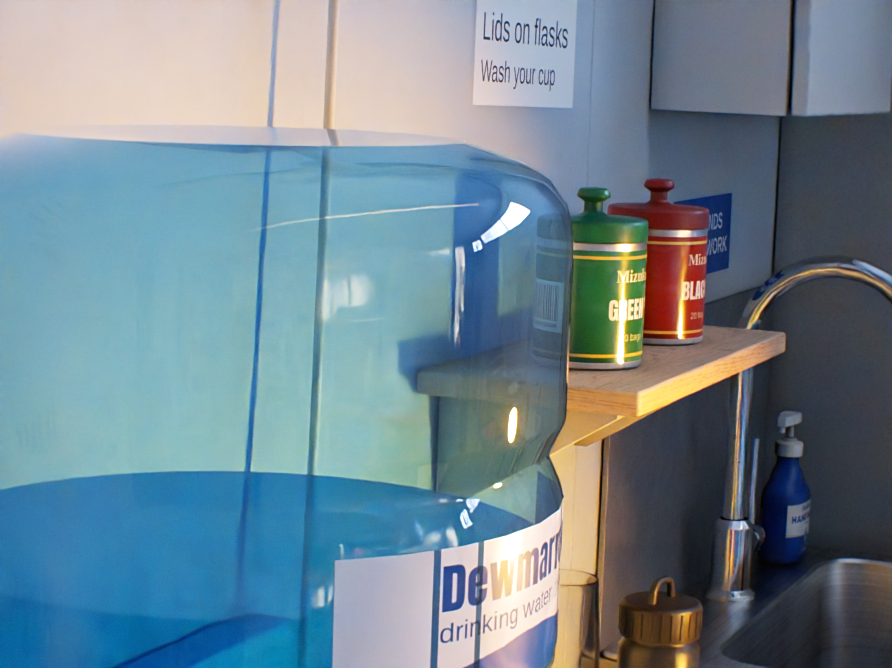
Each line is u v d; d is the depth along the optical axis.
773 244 2.385
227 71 1.236
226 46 1.232
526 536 0.798
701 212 1.681
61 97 1.083
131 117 1.146
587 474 1.873
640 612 1.641
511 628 0.795
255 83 1.268
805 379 2.382
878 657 2.315
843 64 1.992
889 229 2.323
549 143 1.719
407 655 0.756
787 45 1.879
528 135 1.676
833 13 1.941
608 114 1.843
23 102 1.052
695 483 2.154
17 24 1.041
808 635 2.257
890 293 2.033
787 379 2.391
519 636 0.801
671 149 2.014
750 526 2.127
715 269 2.172
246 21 1.251
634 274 1.538
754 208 2.299
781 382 2.395
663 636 1.638
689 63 1.919
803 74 1.876
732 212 2.222
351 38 1.379
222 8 1.224
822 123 2.342
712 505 2.219
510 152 1.645
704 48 1.911
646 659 1.642
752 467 2.184
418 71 1.478
